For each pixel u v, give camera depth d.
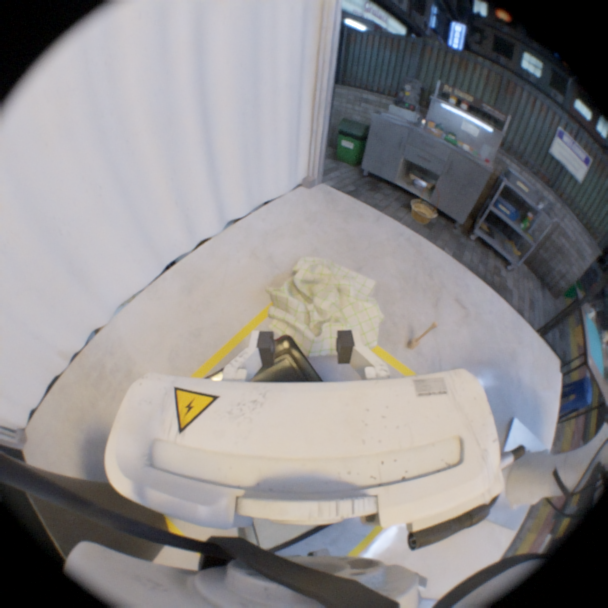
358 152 2.468
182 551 0.201
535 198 1.149
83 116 0.155
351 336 0.141
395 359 0.460
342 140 2.449
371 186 2.378
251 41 0.260
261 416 0.091
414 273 0.599
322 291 0.500
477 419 0.077
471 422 0.076
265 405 0.096
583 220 0.917
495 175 1.661
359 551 0.231
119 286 0.462
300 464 0.075
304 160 0.738
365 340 0.475
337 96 2.298
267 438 0.083
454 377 0.099
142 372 0.409
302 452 0.078
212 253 0.600
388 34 1.140
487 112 1.168
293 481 0.070
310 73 0.451
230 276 0.559
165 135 0.329
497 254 1.962
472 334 0.498
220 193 0.576
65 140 0.157
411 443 0.076
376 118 1.788
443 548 0.199
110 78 0.142
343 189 2.276
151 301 0.507
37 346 0.271
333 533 0.261
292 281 0.539
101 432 0.315
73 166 0.206
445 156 1.597
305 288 0.525
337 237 0.655
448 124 1.634
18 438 0.170
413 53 1.223
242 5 0.149
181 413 0.089
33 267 0.222
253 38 0.255
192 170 0.448
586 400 0.551
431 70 1.290
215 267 0.573
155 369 0.417
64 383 0.350
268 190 0.715
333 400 0.097
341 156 2.658
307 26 0.286
